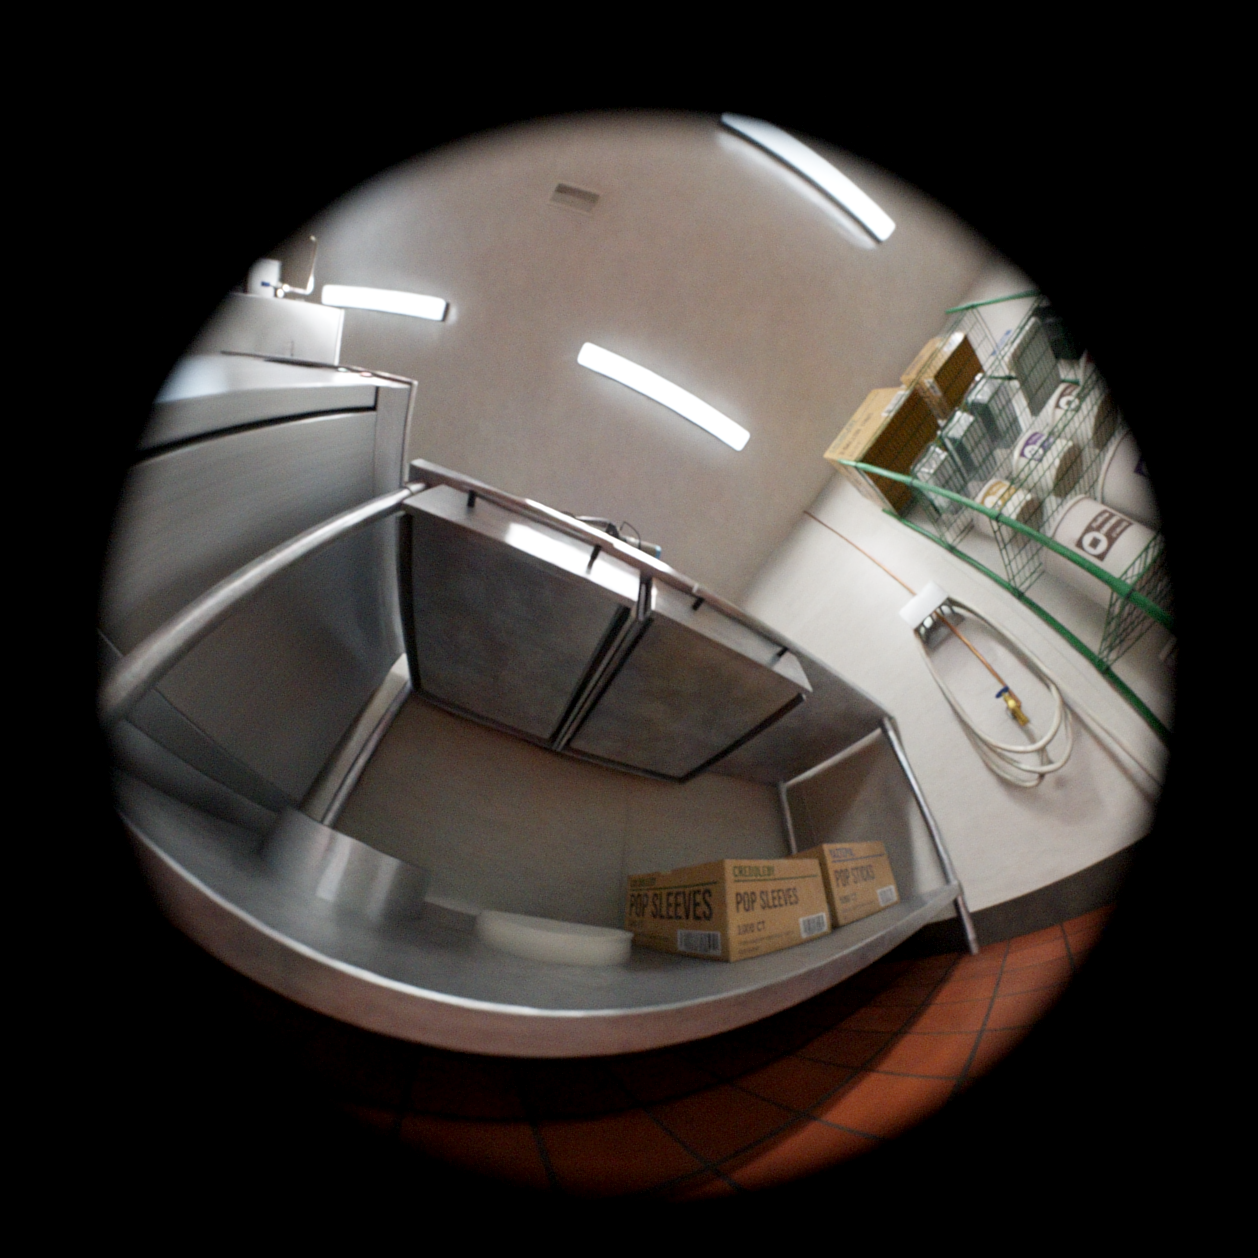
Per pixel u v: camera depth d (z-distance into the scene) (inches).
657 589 21.90
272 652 11.28
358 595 19.26
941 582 33.83
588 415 63.07
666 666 23.60
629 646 24.07
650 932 16.98
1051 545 10.47
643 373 52.80
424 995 3.48
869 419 36.63
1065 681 14.05
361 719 25.77
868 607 48.00
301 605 13.01
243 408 4.15
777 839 43.52
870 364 43.59
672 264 35.09
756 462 68.63
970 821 20.33
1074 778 10.68
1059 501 14.72
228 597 5.64
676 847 35.28
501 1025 3.73
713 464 70.52
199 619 4.46
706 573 94.45
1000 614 23.64
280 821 7.24
